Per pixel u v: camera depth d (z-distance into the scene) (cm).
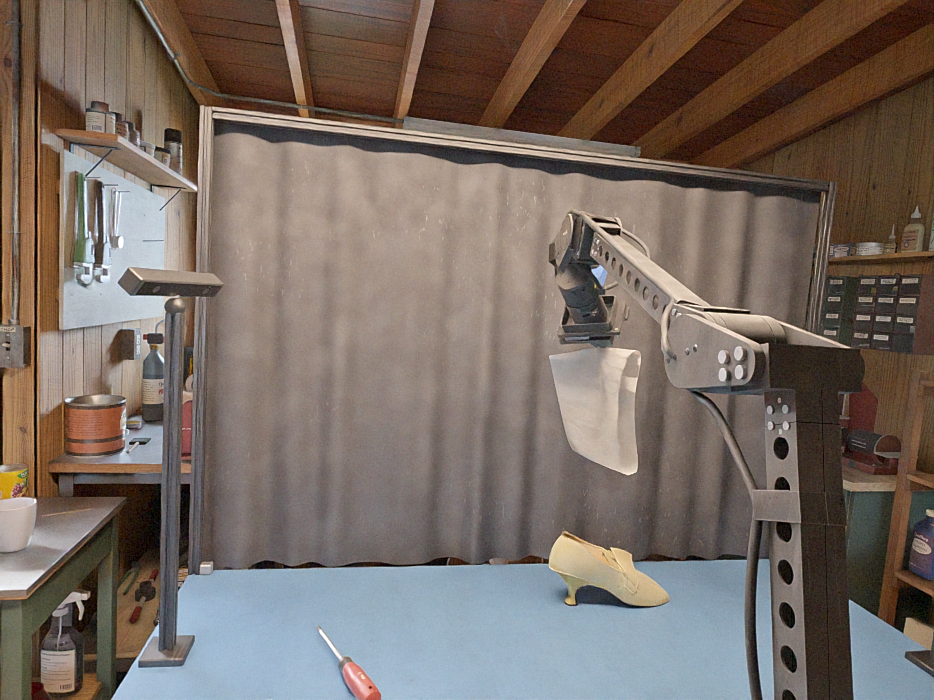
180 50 231.3
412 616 99.8
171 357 80.8
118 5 198.1
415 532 118.5
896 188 266.4
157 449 184.9
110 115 167.9
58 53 160.8
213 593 102.8
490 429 119.8
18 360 153.3
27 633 118.4
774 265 128.1
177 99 266.1
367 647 90.3
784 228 127.7
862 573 231.3
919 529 219.3
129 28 208.2
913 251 244.7
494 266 116.3
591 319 92.0
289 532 114.3
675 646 96.2
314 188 109.6
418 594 107.2
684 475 129.2
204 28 240.1
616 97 257.5
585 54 246.7
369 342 114.5
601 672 88.0
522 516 123.6
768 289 128.5
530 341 119.9
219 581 107.0
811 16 209.1
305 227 109.8
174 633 84.8
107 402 184.8
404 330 114.1
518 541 123.6
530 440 123.1
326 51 254.0
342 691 80.0
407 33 236.9
